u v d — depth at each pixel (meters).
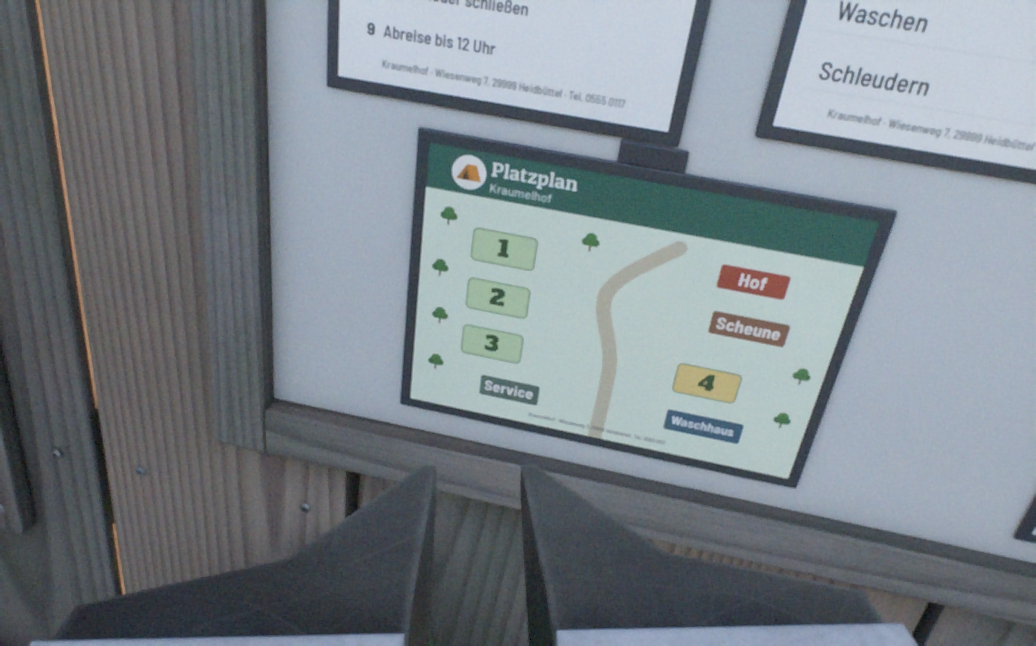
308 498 0.496
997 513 0.394
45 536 0.560
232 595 0.091
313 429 0.434
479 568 0.497
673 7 0.317
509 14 0.330
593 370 0.397
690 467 0.415
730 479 0.413
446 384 0.416
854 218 0.340
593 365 0.395
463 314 0.396
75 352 0.480
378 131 0.365
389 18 0.339
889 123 0.321
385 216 0.384
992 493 0.389
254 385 0.428
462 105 0.350
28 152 0.425
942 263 0.345
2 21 0.394
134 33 0.383
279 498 0.501
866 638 0.083
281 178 0.385
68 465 0.524
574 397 0.406
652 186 0.350
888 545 0.401
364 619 0.087
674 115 0.336
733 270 0.360
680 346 0.382
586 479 0.417
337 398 0.437
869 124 0.323
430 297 0.395
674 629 0.083
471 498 0.436
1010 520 0.394
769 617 0.089
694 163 0.345
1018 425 0.371
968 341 0.358
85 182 0.425
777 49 0.319
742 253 0.356
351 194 0.382
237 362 0.424
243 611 0.088
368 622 0.087
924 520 0.403
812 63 0.317
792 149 0.335
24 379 0.498
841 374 0.376
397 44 0.343
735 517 0.409
